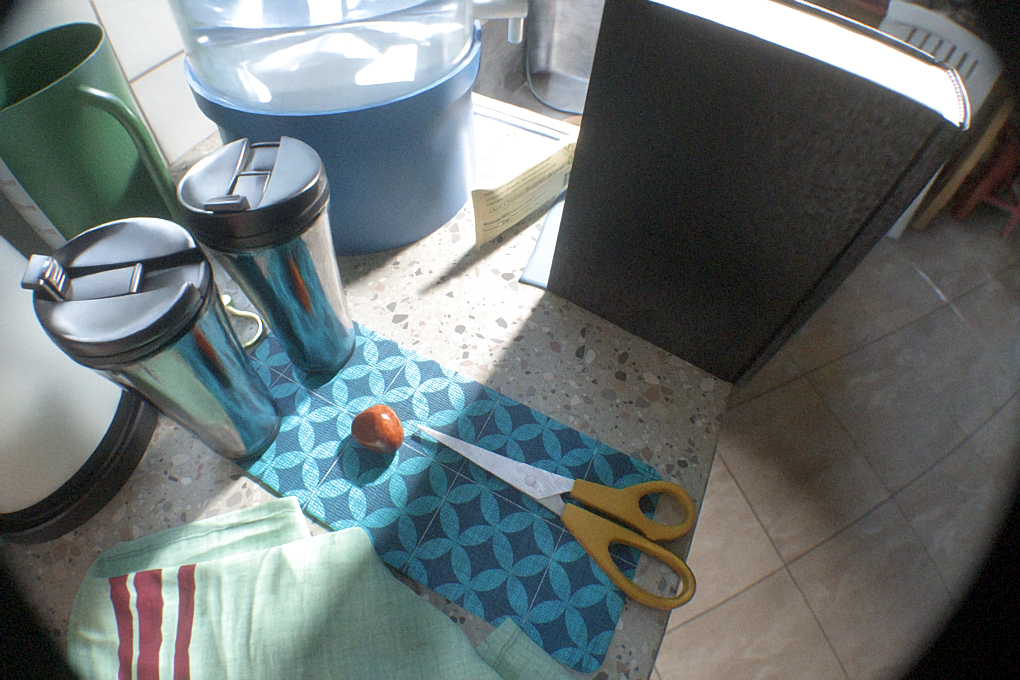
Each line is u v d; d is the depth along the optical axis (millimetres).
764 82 213
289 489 307
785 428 1303
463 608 272
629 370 373
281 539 285
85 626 241
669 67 234
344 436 330
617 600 275
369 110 327
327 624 242
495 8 394
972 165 1563
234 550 281
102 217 332
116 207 336
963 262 1743
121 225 216
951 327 1539
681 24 217
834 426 1308
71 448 265
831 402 1355
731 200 265
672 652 976
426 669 248
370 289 410
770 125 225
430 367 365
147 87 441
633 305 368
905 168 201
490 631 265
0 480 232
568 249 366
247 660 230
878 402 1357
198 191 233
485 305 405
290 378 355
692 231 293
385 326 388
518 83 928
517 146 539
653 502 311
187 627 245
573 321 398
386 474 316
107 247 210
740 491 1195
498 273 426
